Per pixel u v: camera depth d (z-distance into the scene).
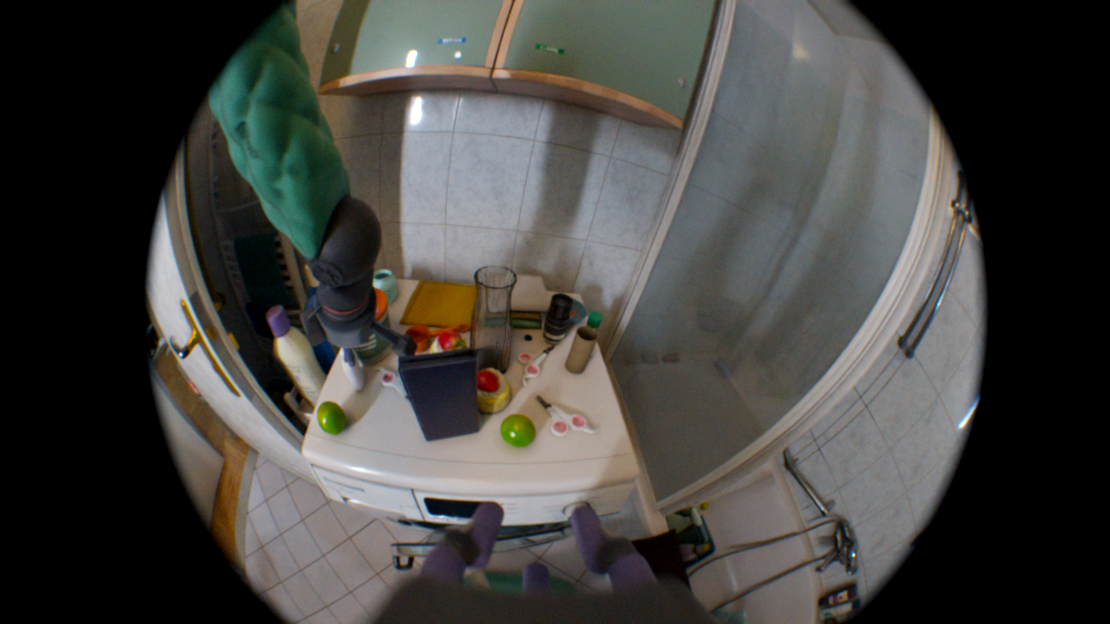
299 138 0.073
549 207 0.672
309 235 0.117
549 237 0.727
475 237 0.686
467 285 0.688
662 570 0.421
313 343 0.210
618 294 0.896
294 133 0.068
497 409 0.424
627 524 0.688
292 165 0.079
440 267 0.720
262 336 0.577
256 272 0.433
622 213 0.713
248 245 0.378
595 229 0.733
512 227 0.689
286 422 0.297
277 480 0.516
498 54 0.285
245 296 0.539
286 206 0.091
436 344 0.455
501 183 0.608
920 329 0.242
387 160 0.495
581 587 0.672
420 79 0.290
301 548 0.347
